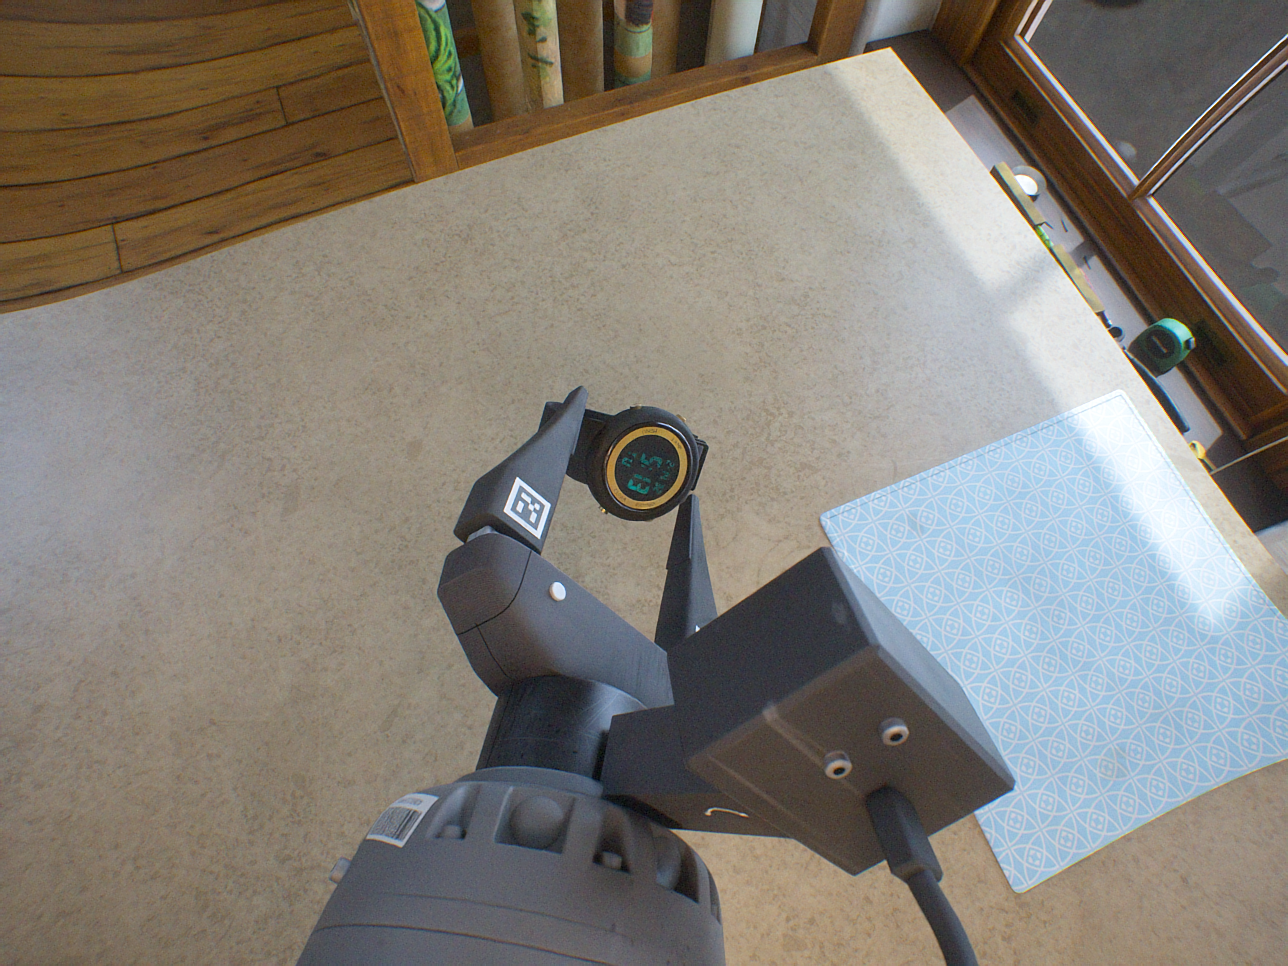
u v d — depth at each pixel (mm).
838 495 645
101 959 502
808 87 820
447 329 688
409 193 743
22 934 508
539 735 199
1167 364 1079
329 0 1970
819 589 149
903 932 525
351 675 574
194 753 547
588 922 147
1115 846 551
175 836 526
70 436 634
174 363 664
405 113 1110
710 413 669
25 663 565
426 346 681
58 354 663
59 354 663
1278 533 924
